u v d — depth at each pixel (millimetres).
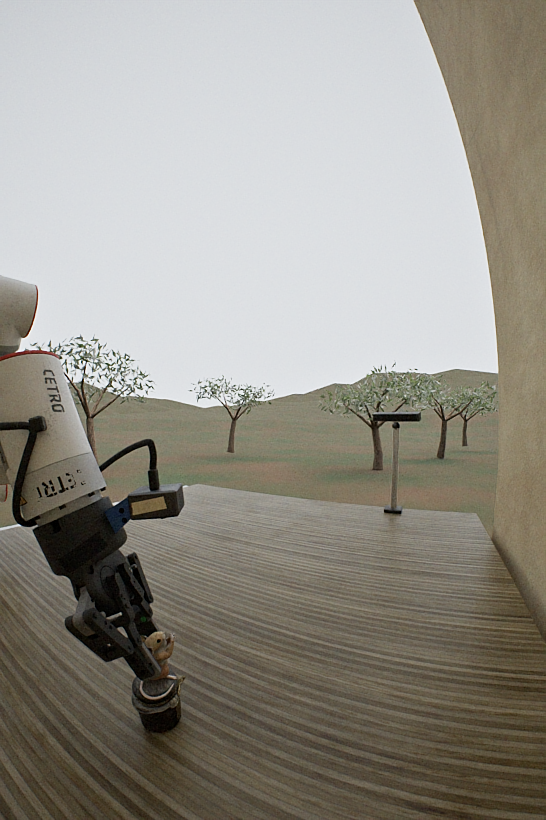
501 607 404
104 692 252
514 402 666
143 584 285
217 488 1340
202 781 171
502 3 269
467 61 529
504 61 355
